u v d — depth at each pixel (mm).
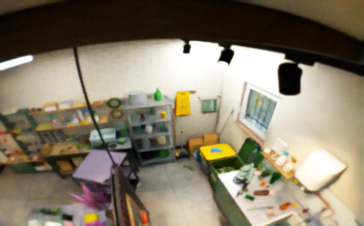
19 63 1719
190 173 3145
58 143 2557
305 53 406
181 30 497
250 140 2517
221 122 3402
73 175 1766
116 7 385
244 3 473
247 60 2186
